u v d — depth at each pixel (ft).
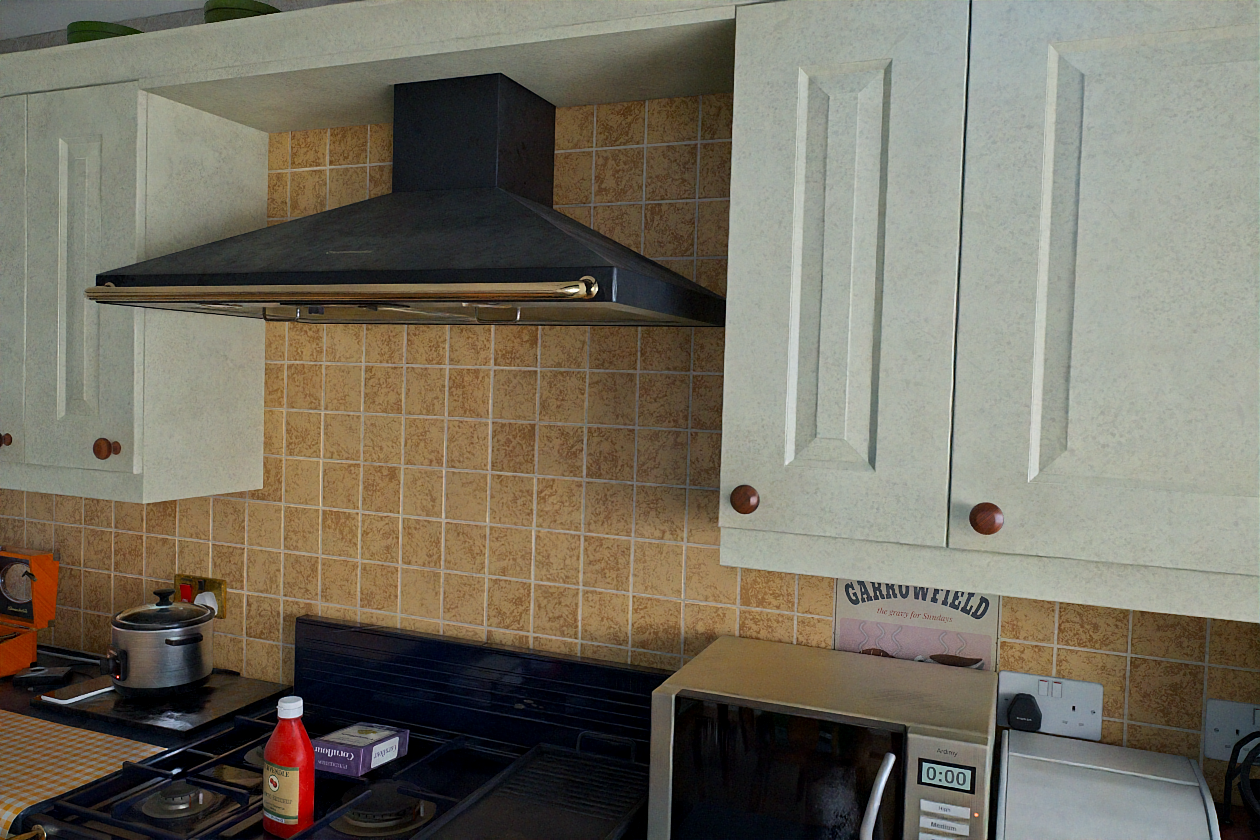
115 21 7.159
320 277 4.423
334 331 6.432
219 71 5.396
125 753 5.511
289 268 4.527
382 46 4.963
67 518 7.458
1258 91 3.506
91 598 7.376
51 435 5.987
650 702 5.475
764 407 4.240
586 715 5.632
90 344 5.858
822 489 4.150
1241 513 3.556
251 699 6.297
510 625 5.965
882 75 4.039
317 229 5.024
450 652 5.983
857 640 5.141
